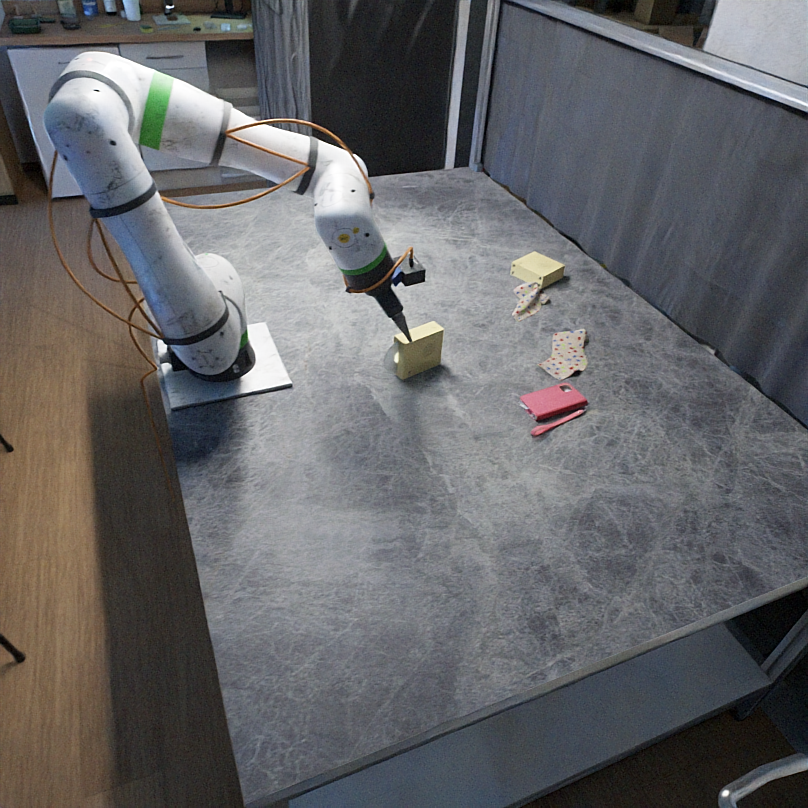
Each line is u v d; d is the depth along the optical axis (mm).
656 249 1758
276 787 837
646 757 1682
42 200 4004
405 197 2279
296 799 1358
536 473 1288
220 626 1003
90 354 2855
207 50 4265
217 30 3732
